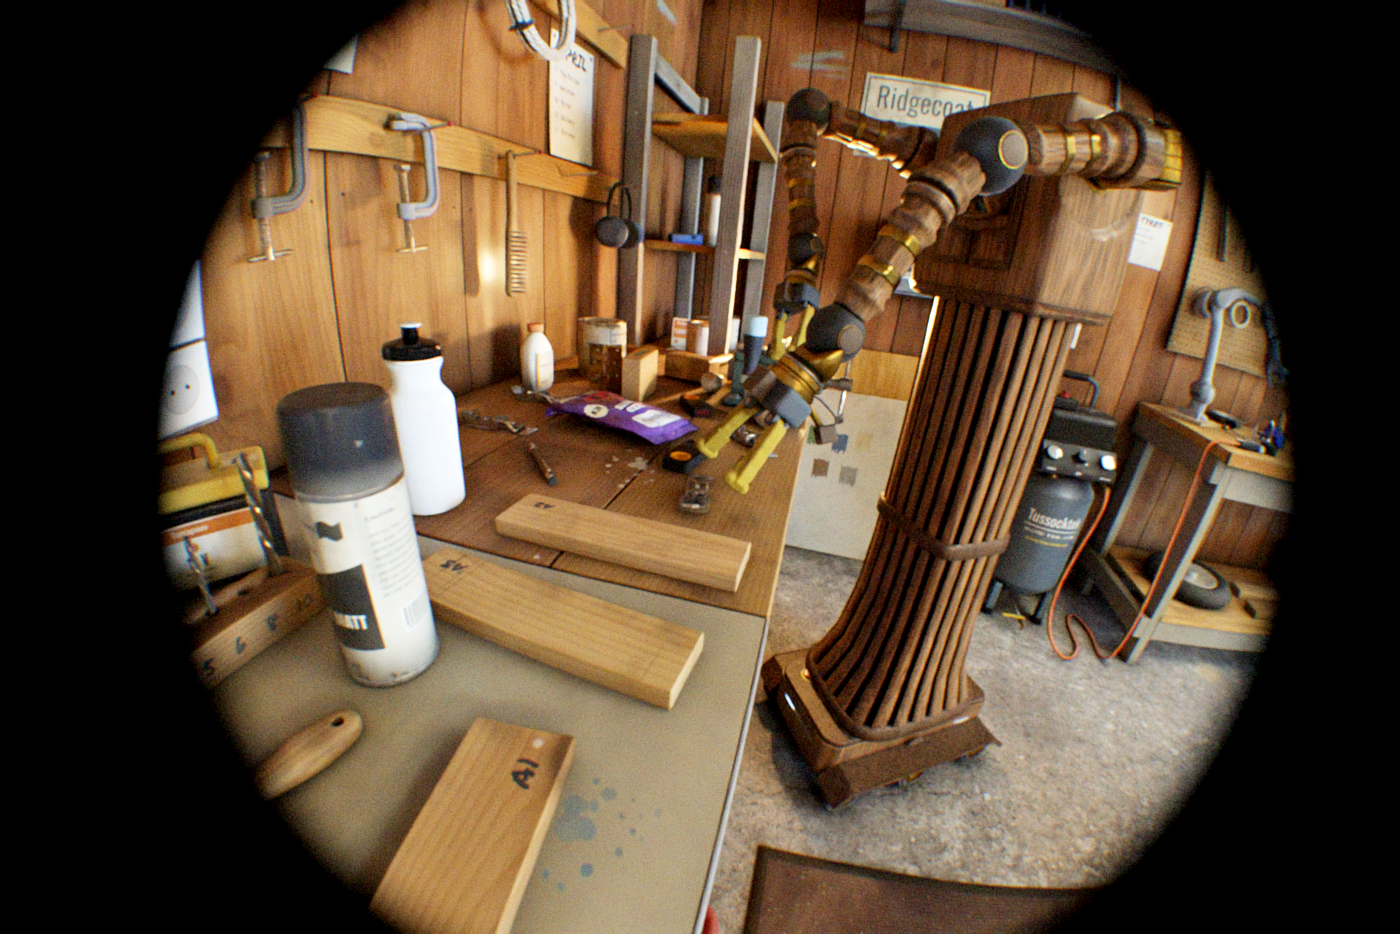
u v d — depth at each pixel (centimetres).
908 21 150.7
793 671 133.6
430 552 46.7
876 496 217.9
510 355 105.5
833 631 132.3
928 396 100.9
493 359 100.0
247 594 32.6
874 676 116.1
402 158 64.8
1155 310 175.3
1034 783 125.8
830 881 100.5
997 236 79.4
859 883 100.2
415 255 74.4
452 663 34.9
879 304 57.0
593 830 25.5
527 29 72.5
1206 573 181.3
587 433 80.2
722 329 150.5
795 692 127.8
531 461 68.2
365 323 67.9
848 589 204.1
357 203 61.6
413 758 27.5
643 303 175.5
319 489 25.5
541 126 97.8
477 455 68.1
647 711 33.4
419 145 67.1
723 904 94.9
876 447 213.3
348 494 26.2
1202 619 162.1
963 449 95.9
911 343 201.8
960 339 91.9
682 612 43.1
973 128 53.9
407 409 47.5
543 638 35.9
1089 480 170.7
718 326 150.4
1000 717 147.7
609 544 48.2
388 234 68.2
